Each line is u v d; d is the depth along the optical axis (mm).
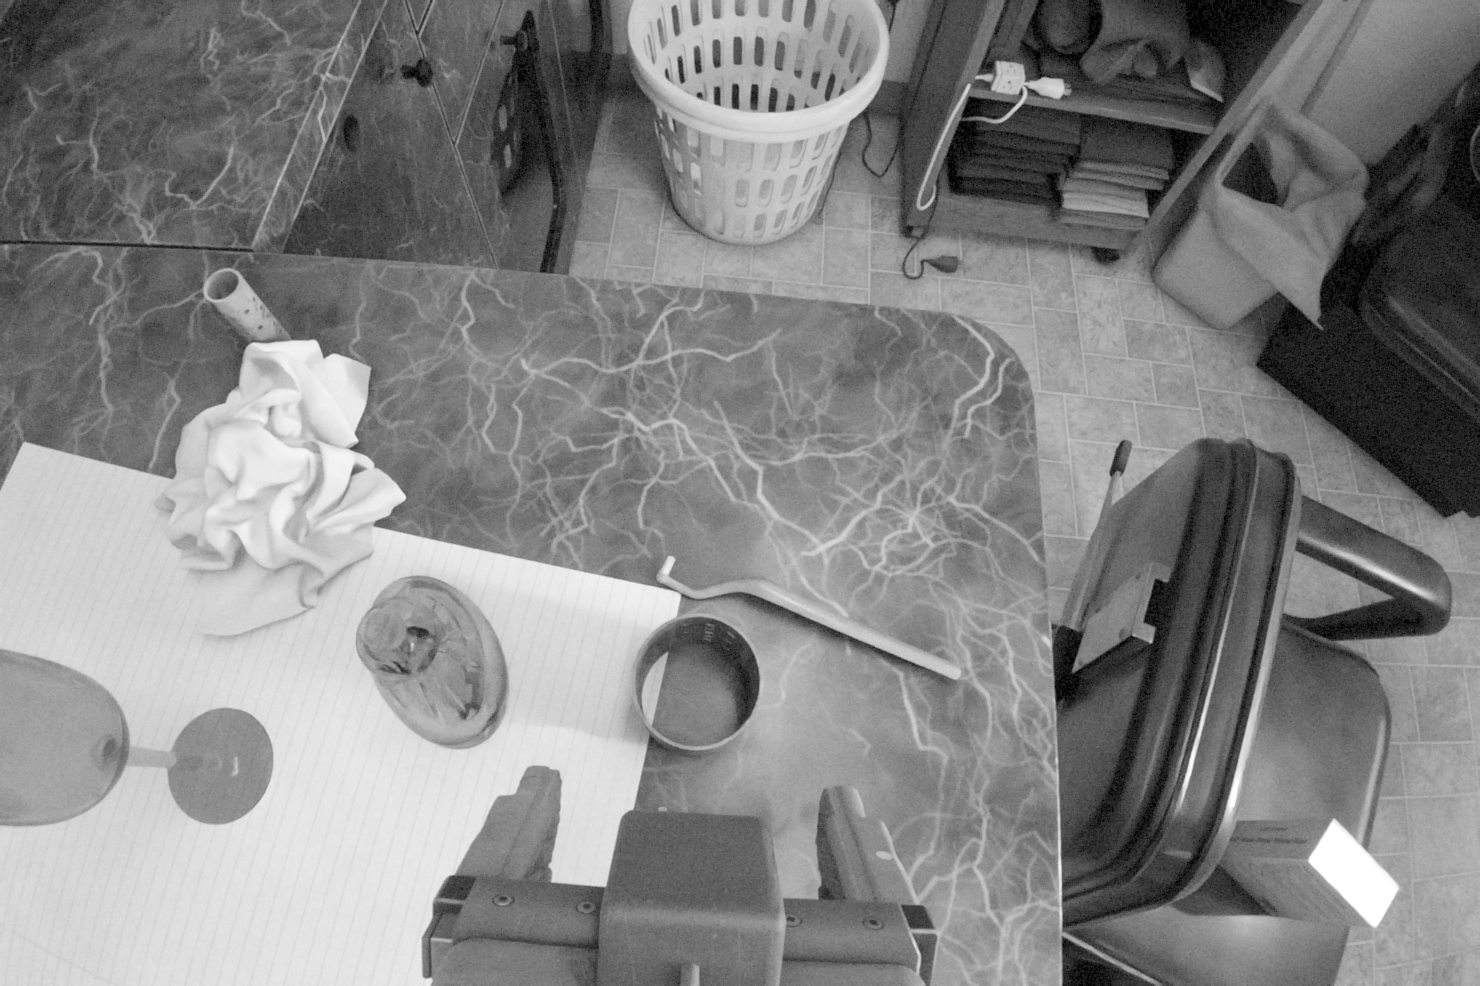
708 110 1261
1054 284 1664
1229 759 481
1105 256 1659
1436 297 1205
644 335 475
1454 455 1343
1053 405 1552
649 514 433
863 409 463
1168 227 1744
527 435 447
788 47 1582
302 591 395
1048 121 1372
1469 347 1175
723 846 148
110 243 488
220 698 385
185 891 349
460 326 472
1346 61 1500
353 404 447
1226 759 481
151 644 392
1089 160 1438
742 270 1639
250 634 398
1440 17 1332
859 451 453
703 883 135
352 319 471
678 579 420
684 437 451
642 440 449
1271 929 757
